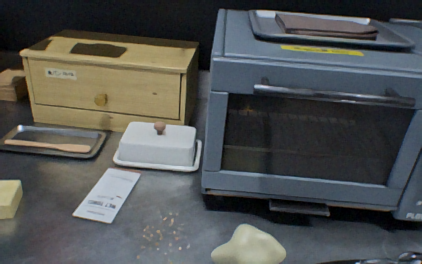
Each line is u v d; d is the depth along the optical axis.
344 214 0.525
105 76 0.637
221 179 0.474
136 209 0.506
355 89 0.402
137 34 0.810
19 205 0.497
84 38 0.729
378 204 0.481
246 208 0.523
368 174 0.564
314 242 0.473
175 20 0.787
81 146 0.623
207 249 0.451
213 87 0.412
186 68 0.613
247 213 0.513
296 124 0.702
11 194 0.480
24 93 0.800
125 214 0.495
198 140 0.660
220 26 0.521
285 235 0.481
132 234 0.464
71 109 0.679
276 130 0.674
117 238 0.457
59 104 0.675
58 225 0.469
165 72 0.620
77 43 0.696
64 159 0.600
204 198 0.536
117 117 0.675
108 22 0.804
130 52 0.668
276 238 0.475
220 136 0.443
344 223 0.509
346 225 0.505
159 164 0.585
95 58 0.626
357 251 0.464
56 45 0.676
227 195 0.499
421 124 0.417
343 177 0.555
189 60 0.650
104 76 0.637
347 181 0.477
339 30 0.482
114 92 0.650
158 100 0.647
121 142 0.579
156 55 0.663
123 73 0.630
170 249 0.447
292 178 0.468
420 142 0.429
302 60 0.406
